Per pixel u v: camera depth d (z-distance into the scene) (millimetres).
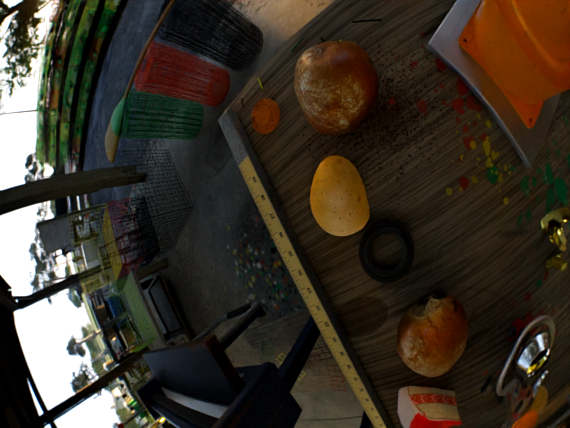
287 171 277
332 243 268
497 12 64
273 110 254
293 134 264
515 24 55
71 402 728
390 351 256
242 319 698
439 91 174
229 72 1201
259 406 339
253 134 290
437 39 148
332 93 177
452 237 198
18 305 882
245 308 858
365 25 192
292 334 1047
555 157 101
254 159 282
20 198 534
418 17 159
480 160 167
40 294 1403
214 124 1329
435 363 167
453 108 170
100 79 2833
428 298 213
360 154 232
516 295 158
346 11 196
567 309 95
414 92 189
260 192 275
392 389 263
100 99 2809
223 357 369
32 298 1212
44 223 1906
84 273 2381
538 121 103
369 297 258
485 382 184
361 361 279
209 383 398
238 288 1499
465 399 203
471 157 172
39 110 1974
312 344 619
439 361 165
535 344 100
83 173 1185
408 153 207
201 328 1893
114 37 2322
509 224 158
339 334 268
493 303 177
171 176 1658
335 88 173
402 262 223
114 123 840
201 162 1445
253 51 1097
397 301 241
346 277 267
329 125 203
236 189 1334
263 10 1006
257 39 1067
